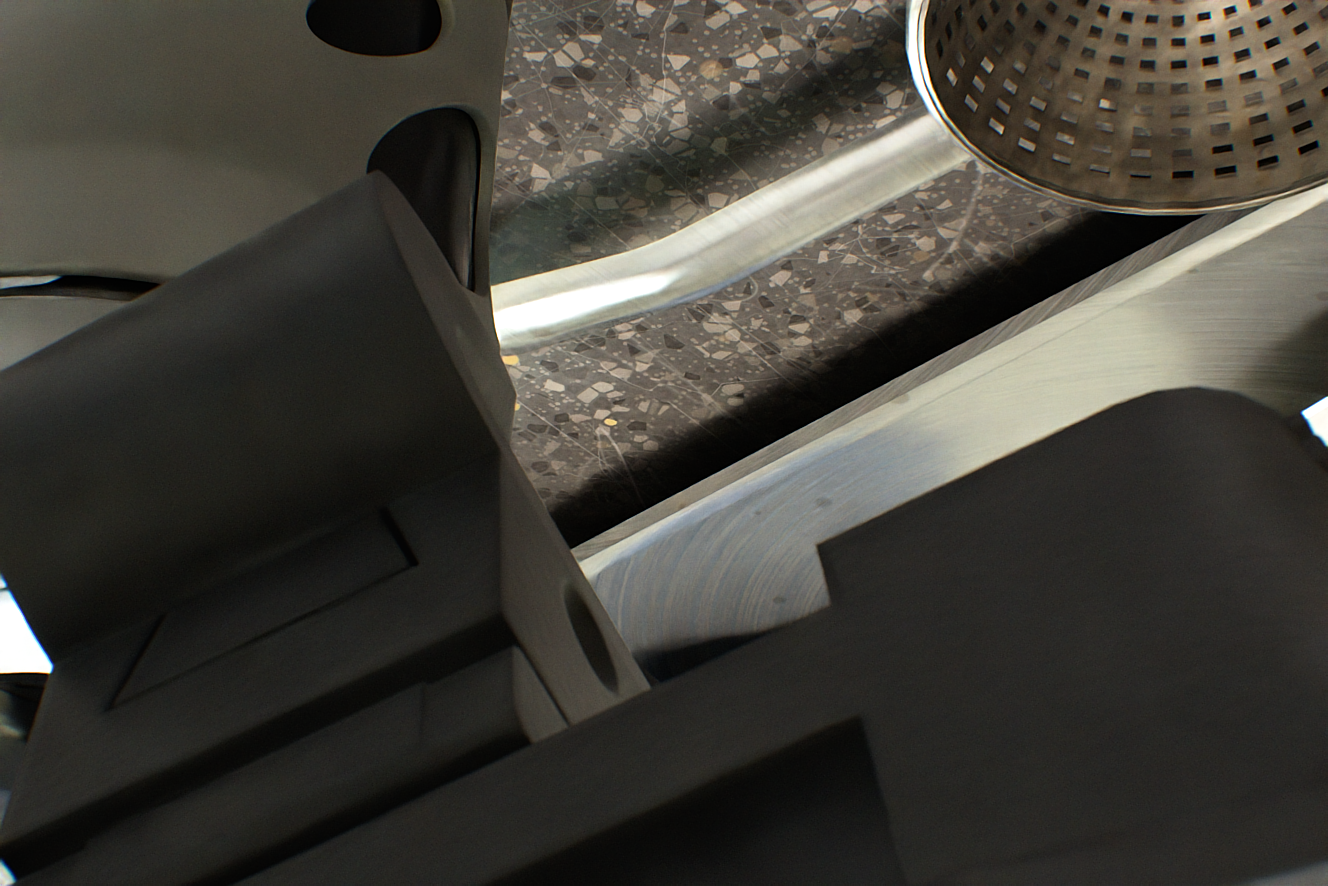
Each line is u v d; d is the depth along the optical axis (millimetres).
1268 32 328
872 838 66
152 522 88
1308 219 375
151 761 78
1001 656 63
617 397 426
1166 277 356
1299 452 69
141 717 82
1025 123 362
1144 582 63
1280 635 58
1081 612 63
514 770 70
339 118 230
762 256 343
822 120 364
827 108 361
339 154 226
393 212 93
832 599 70
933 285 395
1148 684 59
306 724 77
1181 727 57
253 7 233
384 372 87
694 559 467
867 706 64
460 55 252
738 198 379
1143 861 50
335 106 230
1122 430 70
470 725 72
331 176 223
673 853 66
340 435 87
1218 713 57
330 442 87
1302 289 390
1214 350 404
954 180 373
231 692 80
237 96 225
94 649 88
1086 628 62
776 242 341
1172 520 65
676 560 468
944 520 70
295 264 90
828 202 333
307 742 76
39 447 90
